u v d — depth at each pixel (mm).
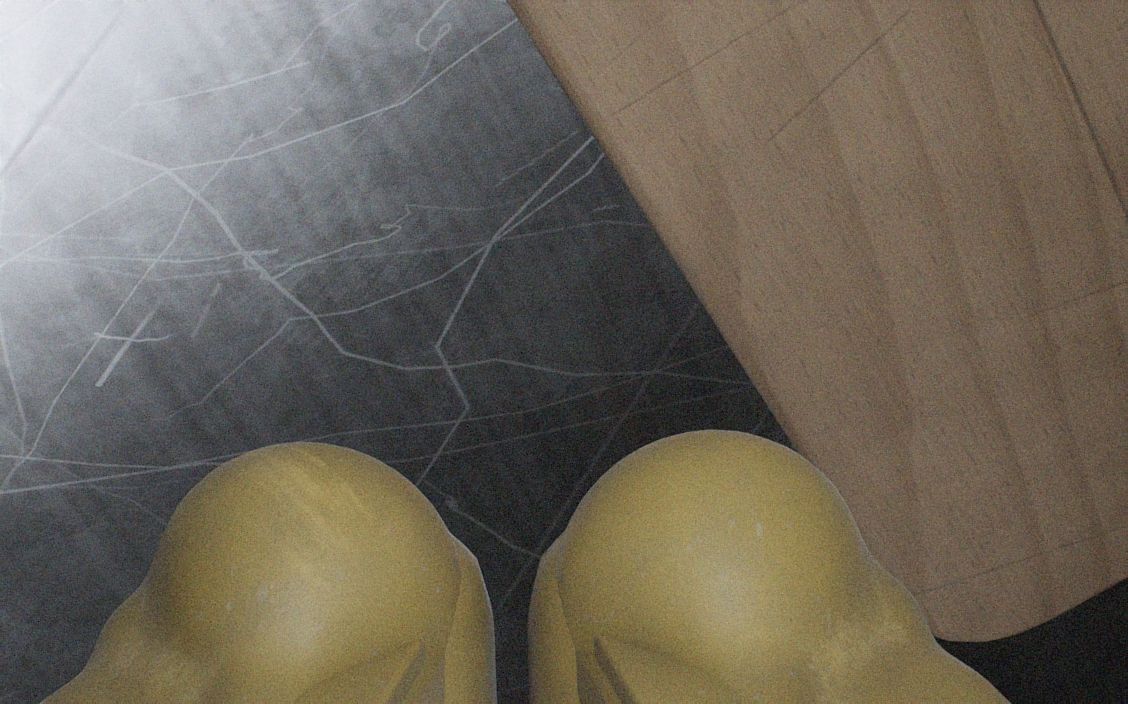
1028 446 284
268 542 150
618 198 270
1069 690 354
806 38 236
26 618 285
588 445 293
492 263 271
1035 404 279
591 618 153
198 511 154
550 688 158
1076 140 254
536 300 276
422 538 154
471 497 293
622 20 228
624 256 275
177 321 263
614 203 270
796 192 248
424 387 280
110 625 159
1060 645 346
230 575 150
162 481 277
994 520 291
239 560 150
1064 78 248
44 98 240
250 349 269
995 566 296
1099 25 245
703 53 233
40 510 275
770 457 155
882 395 271
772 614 149
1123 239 266
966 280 263
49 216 250
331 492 152
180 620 152
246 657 148
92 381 265
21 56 236
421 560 153
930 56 241
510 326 277
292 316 267
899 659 153
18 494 272
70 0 234
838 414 271
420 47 249
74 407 267
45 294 256
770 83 238
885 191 251
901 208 254
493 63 253
